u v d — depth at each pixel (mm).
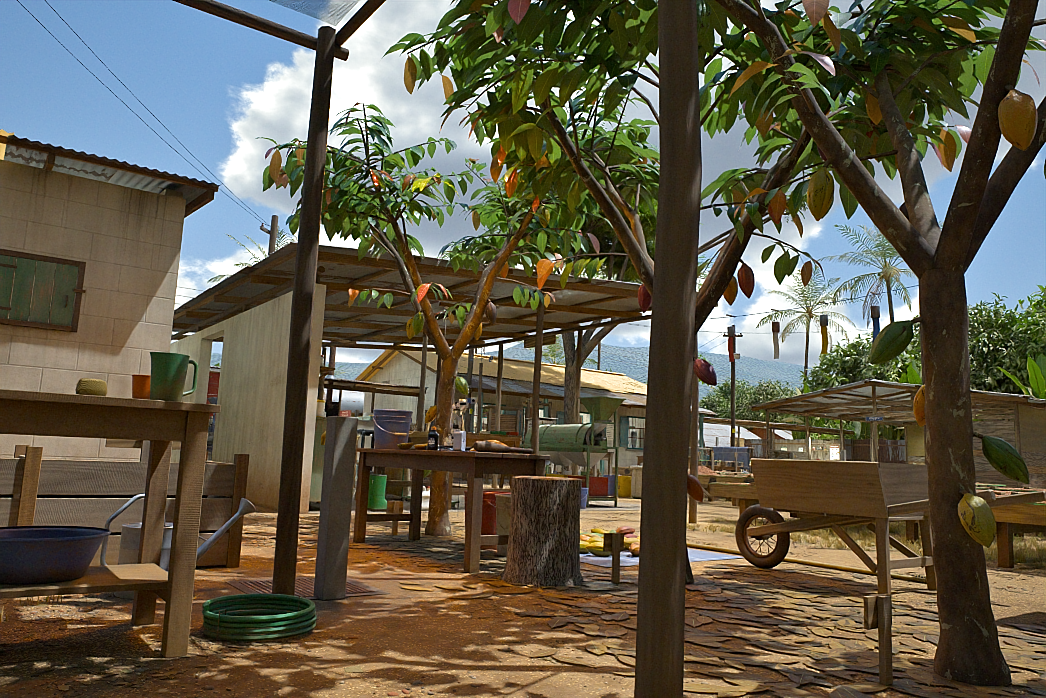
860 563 5030
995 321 43295
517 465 4175
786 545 4443
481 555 4648
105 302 6311
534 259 6731
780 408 24288
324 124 3144
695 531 6951
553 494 3693
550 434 10778
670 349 1422
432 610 2948
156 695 1822
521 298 6126
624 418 23794
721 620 2957
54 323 6078
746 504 8050
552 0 3138
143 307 6479
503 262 5800
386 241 6327
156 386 2283
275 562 2910
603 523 7427
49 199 6140
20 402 2009
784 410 25724
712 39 2995
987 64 3226
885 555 3737
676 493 1385
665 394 1412
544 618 2885
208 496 4266
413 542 5183
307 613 2484
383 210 5822
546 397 20333
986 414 23321
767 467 4262
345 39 3268
